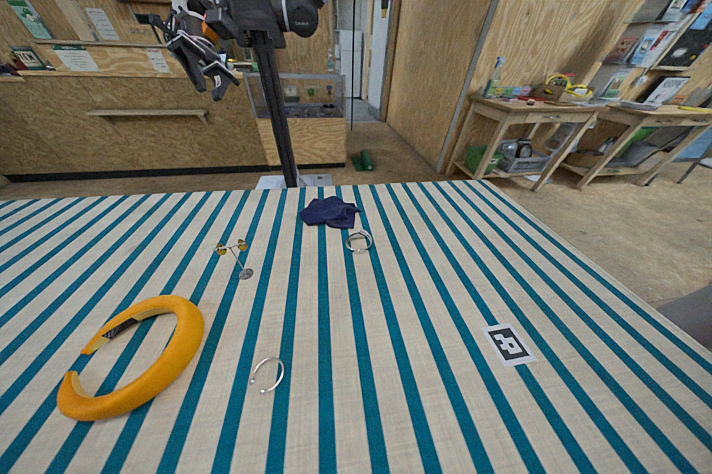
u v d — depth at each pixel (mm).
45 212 572
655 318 386
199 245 494
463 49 1820
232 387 290
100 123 1767
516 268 468
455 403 284
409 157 2740
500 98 1754
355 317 371
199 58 407
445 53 2070
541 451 252
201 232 529
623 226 1731
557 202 1989
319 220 553
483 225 583
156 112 1698
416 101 2754
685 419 278
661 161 2128
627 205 1983
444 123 2189
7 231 512
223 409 273
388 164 2551
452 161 2203
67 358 311
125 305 377
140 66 1558
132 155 1977
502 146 2062
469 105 1905
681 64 1939
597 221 1774
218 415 268
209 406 274
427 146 2577
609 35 1693
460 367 317
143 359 313
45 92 1582
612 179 2406
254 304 385
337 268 454
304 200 653
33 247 475
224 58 1652
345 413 273
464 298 406
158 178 2128
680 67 1887
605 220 1788
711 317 903
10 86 1530
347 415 271
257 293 402
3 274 419
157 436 252
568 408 283
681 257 1474
